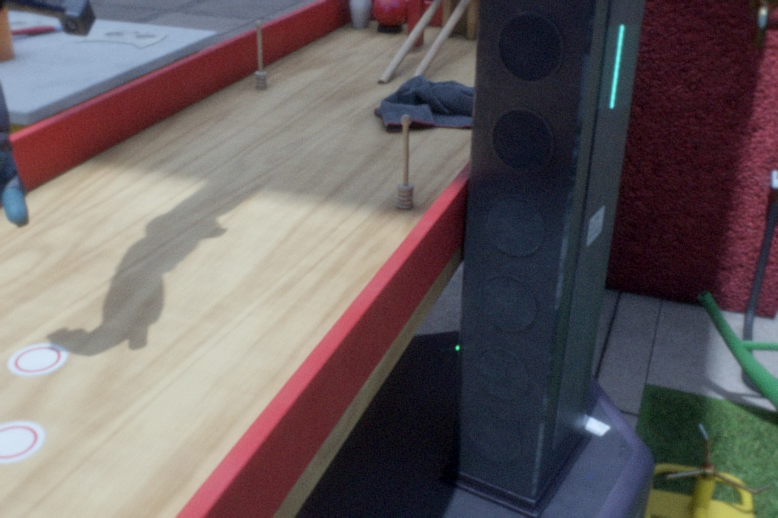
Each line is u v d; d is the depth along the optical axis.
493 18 0.818
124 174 1.102
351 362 0.671
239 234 0.954
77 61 1.655
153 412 0.674
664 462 1.500
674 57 1.765
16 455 0.625
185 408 0.679
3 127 0.589
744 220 1.858
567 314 0.942
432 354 1.336
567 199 0.853
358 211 1.012
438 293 0.887
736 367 1.766
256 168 1.125
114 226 0.967
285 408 0.568
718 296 1.953
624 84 0.899
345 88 1.446
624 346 1.830
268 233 0.957
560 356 0.962
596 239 0.957
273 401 0.574
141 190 1.057
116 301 0.822
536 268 0.902
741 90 1.746
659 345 1.836
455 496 1.061
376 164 1.144
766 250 1.813
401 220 0.992
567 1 0.775
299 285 0.855
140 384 0.706
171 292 0.839
